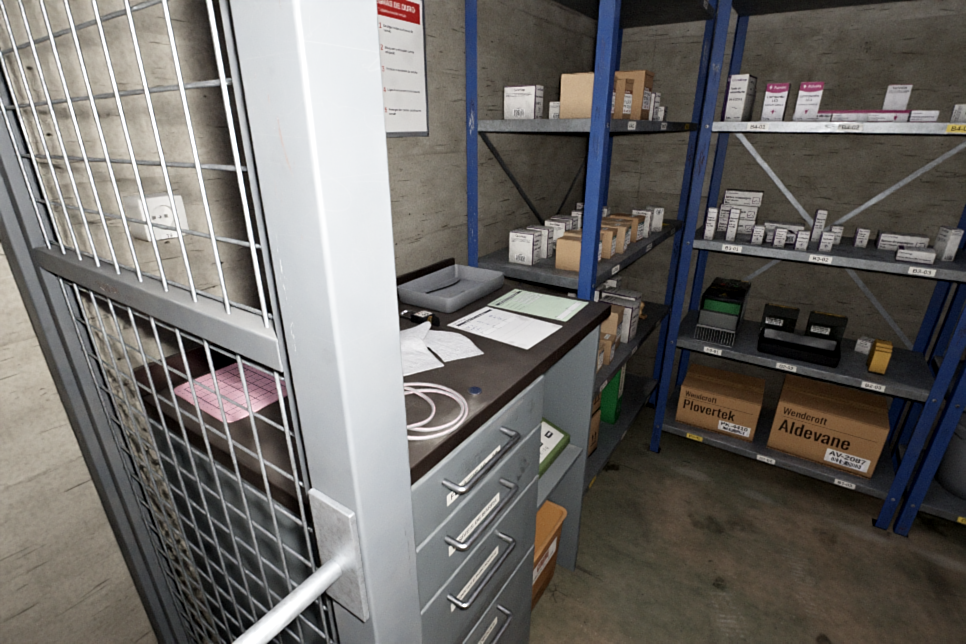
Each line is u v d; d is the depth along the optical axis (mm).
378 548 329
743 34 1778
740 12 1699
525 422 899
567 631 1357
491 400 774
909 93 1488
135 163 376
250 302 966
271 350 326
